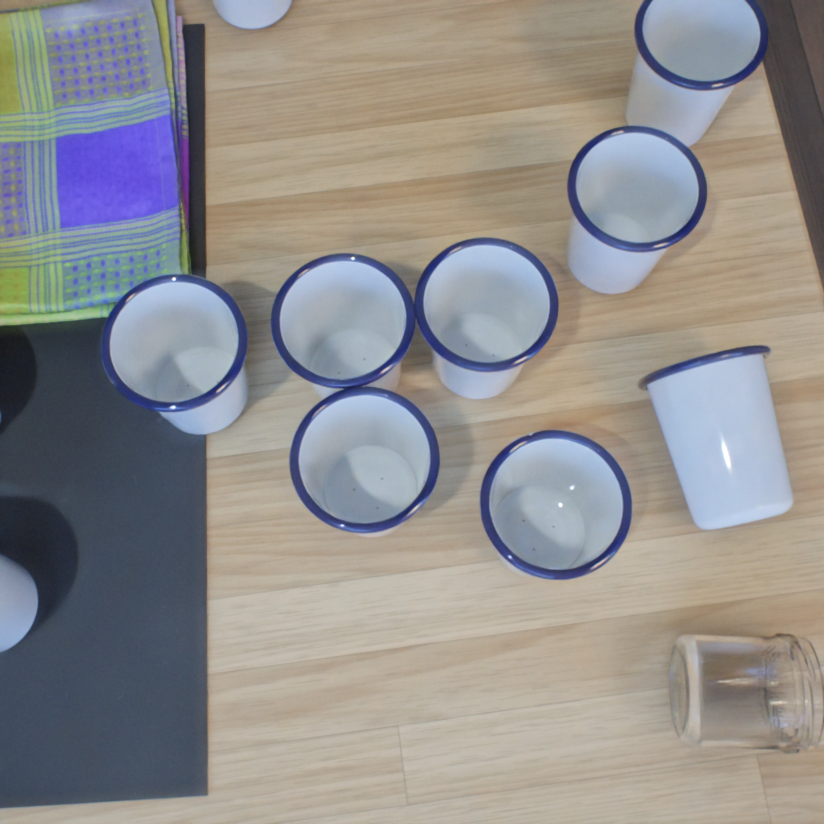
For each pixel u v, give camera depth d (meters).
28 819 0.608
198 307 0.621
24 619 0.612
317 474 0.625
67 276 0.688
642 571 0.645
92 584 0.643
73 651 0.631
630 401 0.676
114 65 0.729
